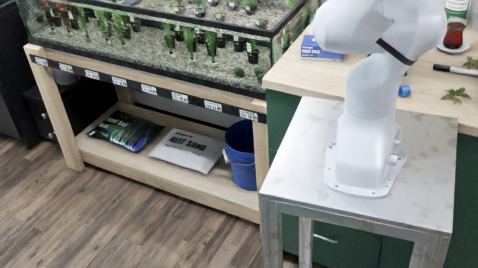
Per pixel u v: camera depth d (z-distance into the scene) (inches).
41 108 104.56
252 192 88.47
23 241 90.38
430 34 37.77
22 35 102.13
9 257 87.74
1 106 104.05
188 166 93.57
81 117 106.14
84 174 103.32
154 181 95.27
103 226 91.74
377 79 40.61
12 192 100.72
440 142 48.15
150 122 103.77
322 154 48.09
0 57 98.84
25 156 109.40
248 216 87.28
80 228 91.79
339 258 74.43
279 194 44.39
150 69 77.20
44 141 113.09
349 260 73.59
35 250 88.53
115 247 87.70
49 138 110.15
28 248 89.01
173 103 109.34
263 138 72.22
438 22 37.51
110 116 107.01
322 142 49.47
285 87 59.85
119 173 99.71
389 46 38.42
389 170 45.17
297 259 82.82
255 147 74.12
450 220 40.67
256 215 86.02
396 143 44.51
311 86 58.75
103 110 111.78
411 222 40.81
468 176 55.53
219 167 94.23
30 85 106.97
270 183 45.55
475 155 53.60
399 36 37.89
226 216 91.38
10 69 101.56
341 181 44.15
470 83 56.80
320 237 71.32
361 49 39.10
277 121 64.62
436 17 37.48
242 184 88.54
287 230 76.58
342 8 37.65
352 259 73.14
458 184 56.77
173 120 106.95
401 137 49.16
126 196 97.37
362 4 36.49
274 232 47.34
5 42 99.02
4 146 112.77
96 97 108.74
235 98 72.49
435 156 46.68
